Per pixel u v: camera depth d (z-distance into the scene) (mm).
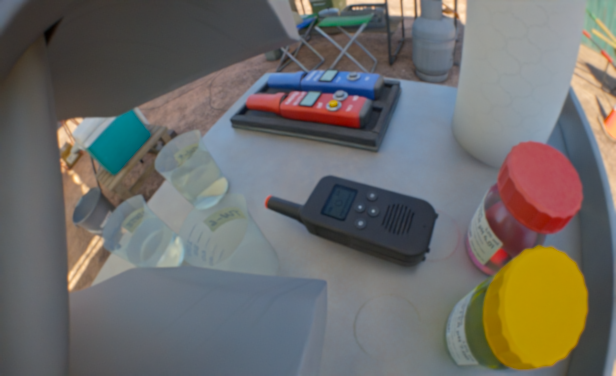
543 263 73
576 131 161
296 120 301
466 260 164
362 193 186
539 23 93
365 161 249
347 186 193
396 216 167
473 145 210
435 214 161
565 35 85
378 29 1729
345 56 2080
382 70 1794
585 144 142
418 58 1485
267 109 315
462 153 224
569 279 63
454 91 284
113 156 1218
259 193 258
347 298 174
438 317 147
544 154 102
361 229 168
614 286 66
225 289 59
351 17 1623
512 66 131
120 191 1248
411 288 165
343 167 251
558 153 99
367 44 2157
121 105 65
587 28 1347
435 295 157
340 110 257
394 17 1862
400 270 176
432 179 216
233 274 82
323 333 59
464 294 150
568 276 64
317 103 275
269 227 229
